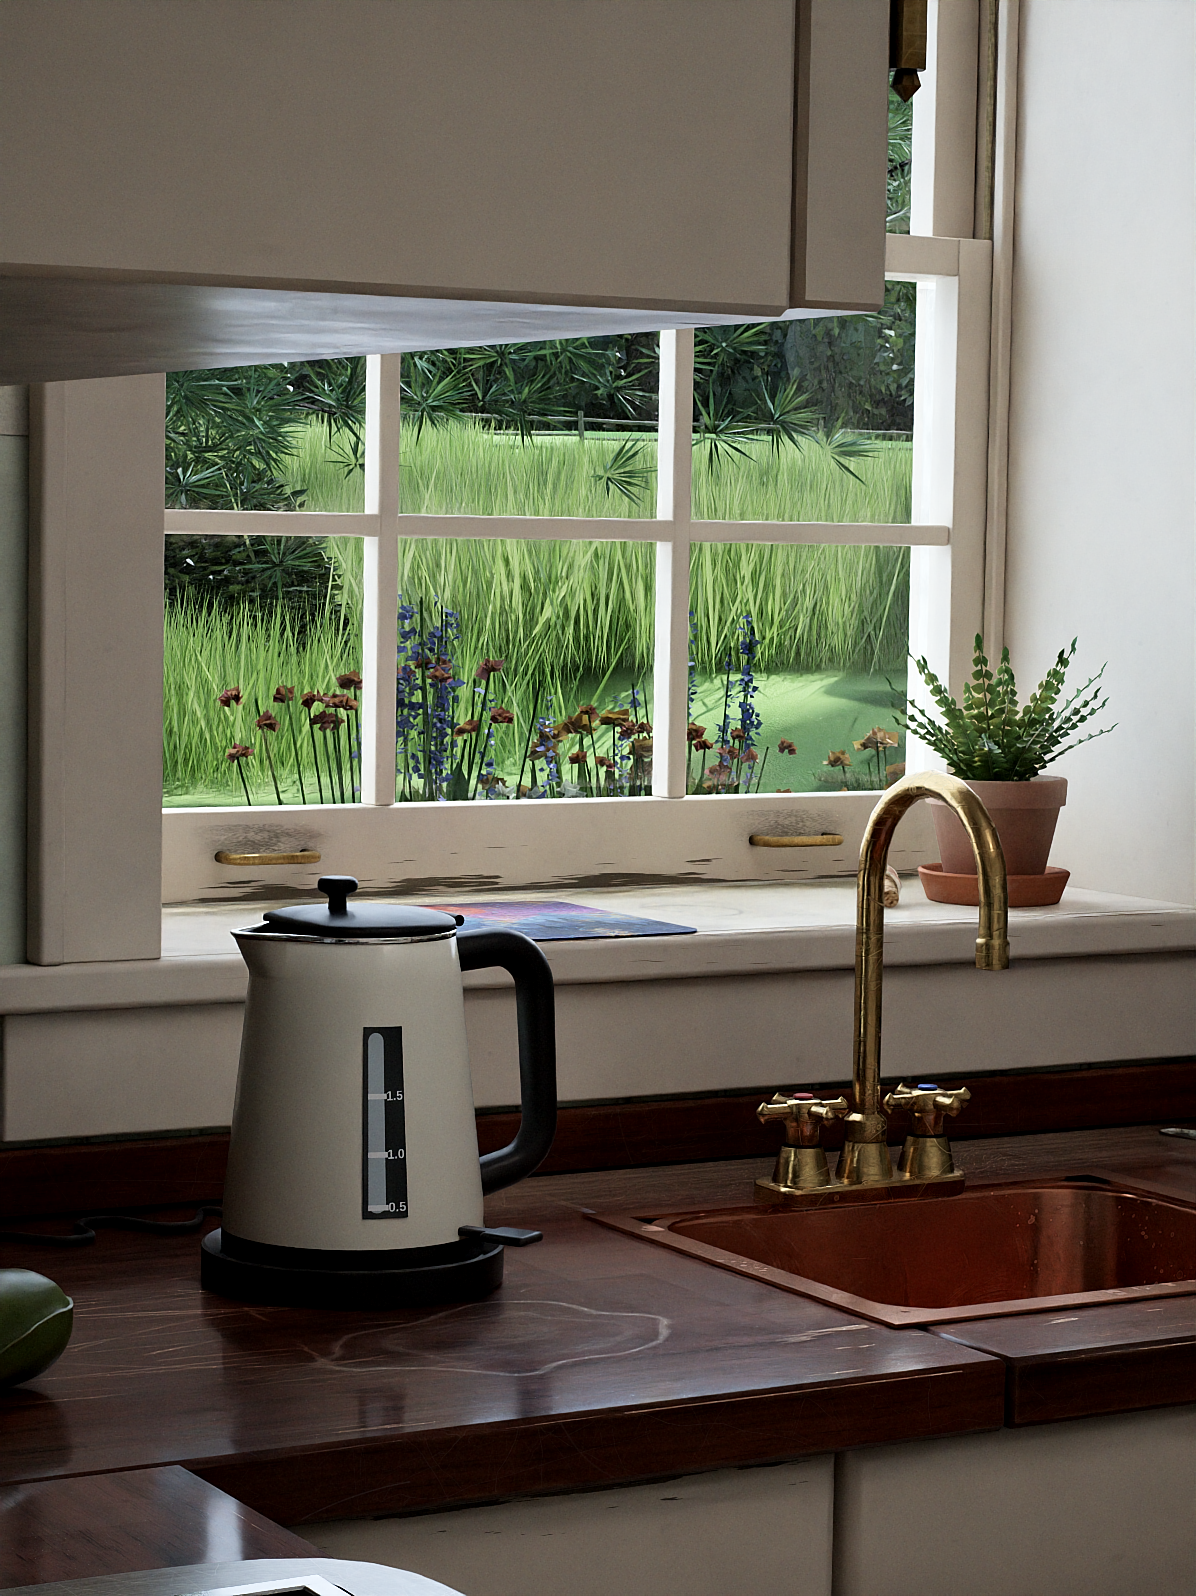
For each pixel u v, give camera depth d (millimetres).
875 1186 2376
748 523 2877
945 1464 1939
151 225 581
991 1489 1956
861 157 651
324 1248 2038
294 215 593
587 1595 1831
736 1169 2506
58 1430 1747
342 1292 2027
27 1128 2279
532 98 614
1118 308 2843
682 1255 2201
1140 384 2821
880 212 653
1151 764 2819
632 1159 2504
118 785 2291
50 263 572
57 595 2251
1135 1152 2604
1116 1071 2715
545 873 2801
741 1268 2150
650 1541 1848
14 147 568
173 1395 1822
